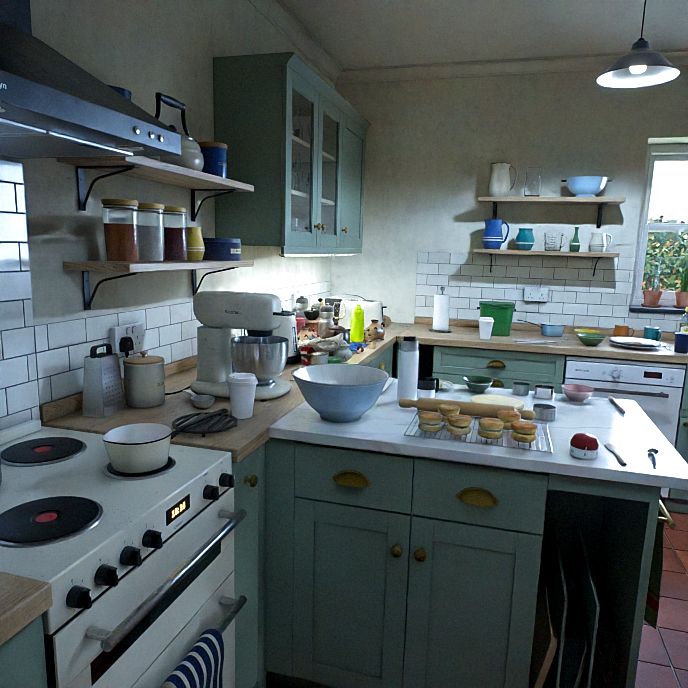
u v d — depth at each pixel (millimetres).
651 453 1451
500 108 3592
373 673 1671
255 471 1589
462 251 3799
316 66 3490
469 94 3630
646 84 2439
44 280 1572
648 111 3369
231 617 1344
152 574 1115
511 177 3640
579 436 1428
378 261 3970
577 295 3633
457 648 1583
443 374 3361
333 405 1602
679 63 3281
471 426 1663
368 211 3933
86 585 942
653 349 3150
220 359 1952
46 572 886
